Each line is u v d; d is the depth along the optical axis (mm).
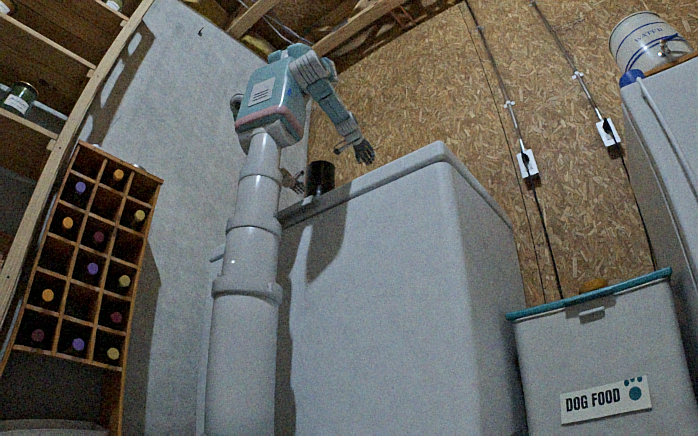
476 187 994
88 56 1211
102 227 1021
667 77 591
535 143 1363
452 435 604
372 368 770
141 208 1139
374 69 2241
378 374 755
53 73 945
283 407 892
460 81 1736
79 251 923
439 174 844
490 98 1582
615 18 1253
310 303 964
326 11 2353
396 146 1863
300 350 926
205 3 2009
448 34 1919
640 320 620
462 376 641
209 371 682
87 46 1167
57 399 879
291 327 978
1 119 730
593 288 793
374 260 877
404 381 711
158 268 1361
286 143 992
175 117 1621
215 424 619
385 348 769
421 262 790
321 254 1003
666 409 525
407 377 710
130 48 1469
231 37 2108
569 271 1122
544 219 1243
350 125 1024
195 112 1729
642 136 618
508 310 911
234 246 801
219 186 1737
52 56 887
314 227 1063
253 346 701
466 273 740
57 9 1006
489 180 1449
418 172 885
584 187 1176
